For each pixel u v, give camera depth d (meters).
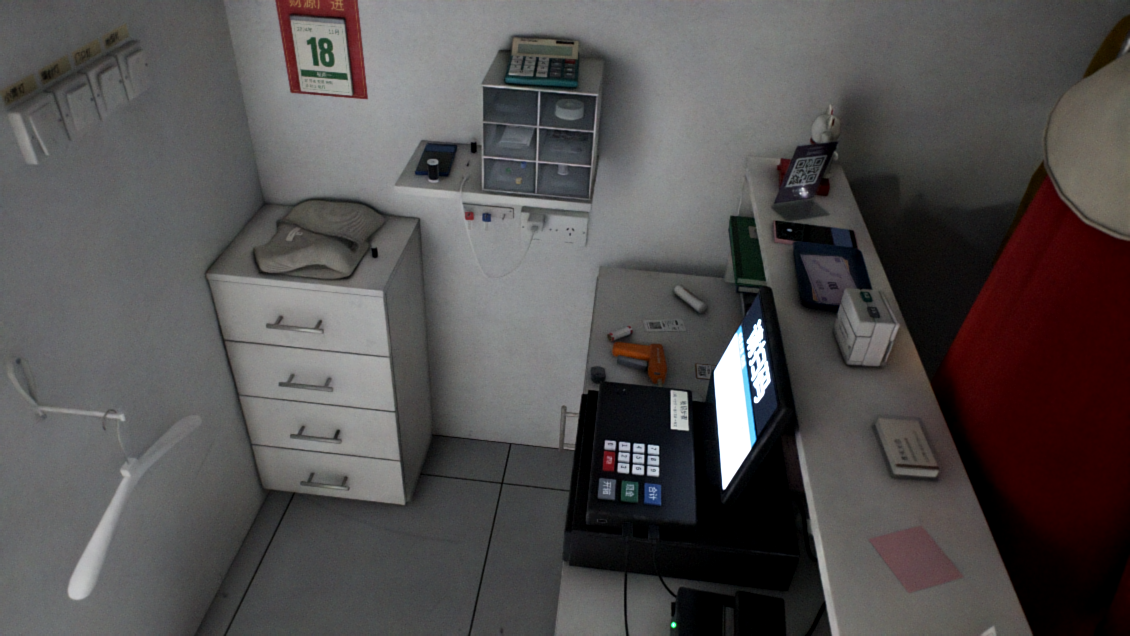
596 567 1.278
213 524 2.017
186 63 1.683
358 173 2.033
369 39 1.824
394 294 1.916
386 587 2.111
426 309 2.270
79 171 1.384
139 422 1.643
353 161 2.014
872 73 1.750
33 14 1.242
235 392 2.065
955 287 2.045
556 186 1.736
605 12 1.734
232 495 2.108
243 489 2.172
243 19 1.828
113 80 1.407
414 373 2.206
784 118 1.831
